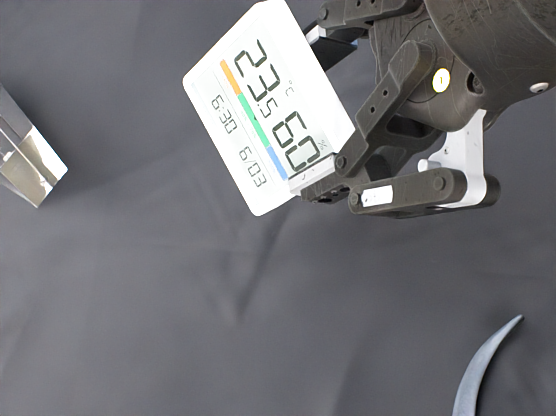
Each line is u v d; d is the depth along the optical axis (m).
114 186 0.619
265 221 0.607
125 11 0.665
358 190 0.335
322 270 0.595
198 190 0.616
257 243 0.602
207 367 0.576
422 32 0.313
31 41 0.658
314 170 0.363
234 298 0.590
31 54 0.655
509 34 0.261
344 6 0.354
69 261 0.602
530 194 0.609
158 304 0.590
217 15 0.661
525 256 0.595
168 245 0.604
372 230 0.603
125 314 0.589
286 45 0.368
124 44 0.655
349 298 0.588
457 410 0.541
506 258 0.594
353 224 0.605
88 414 0.568
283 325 0.583
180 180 0.619
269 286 0.592
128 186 0.618
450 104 0.297
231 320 0.585
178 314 0.588
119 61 0.651
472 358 0.562
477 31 0.267
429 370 0.571
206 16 0.661
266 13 0.368
